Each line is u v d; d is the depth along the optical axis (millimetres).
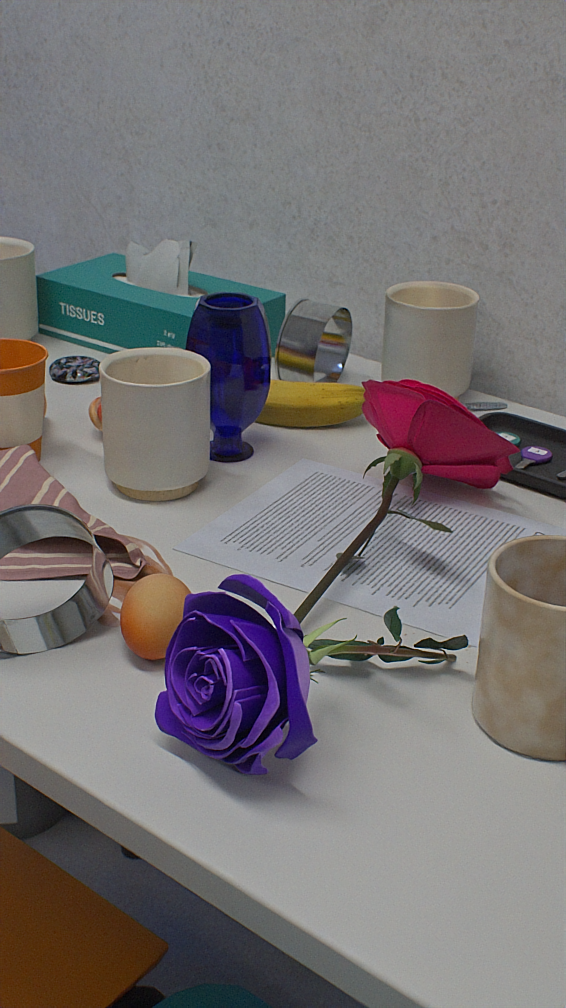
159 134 1331
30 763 662
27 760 663
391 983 528
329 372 1158
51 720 683
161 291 1204
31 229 1519
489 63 1058
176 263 1191
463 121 1092
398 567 845
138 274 1220
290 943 564
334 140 1187
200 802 626
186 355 941
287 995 1446
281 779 643
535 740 656
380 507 870
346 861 591
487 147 1085
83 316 1213
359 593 813
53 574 820
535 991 524
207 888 592
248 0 1198
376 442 1036
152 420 888
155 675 725
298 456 1007
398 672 734
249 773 625
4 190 1528
